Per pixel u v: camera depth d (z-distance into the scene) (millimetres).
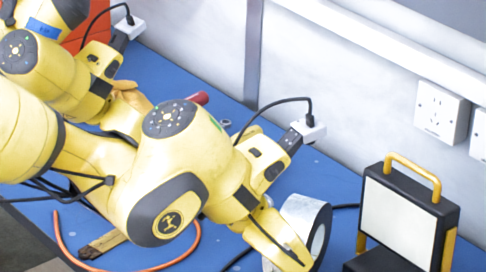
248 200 1461
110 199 1405
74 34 2368
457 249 1938
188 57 2471
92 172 1441
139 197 1374
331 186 2090
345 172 2133
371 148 2106
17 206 2001
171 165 1378
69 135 1405
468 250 1936
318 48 2133
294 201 1808
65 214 1985
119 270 1856
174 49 2503
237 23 2300
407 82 1981
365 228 1831
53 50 1682
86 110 1766
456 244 1950
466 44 1850
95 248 1897
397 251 1788
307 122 1512
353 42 2055
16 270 3141
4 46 1675
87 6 1762
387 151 2075
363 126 2104
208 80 2440
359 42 1999
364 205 1815
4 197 2025
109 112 1810
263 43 2256
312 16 2074
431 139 1979
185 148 1374
